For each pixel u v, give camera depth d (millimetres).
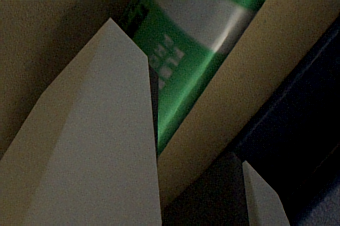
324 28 106
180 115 86
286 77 110
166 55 82
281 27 103
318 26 106
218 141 113
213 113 109
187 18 80
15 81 93
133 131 55
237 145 113
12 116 96
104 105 54
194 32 80
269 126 112
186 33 80
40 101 68
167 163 112
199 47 81
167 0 80
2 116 95
